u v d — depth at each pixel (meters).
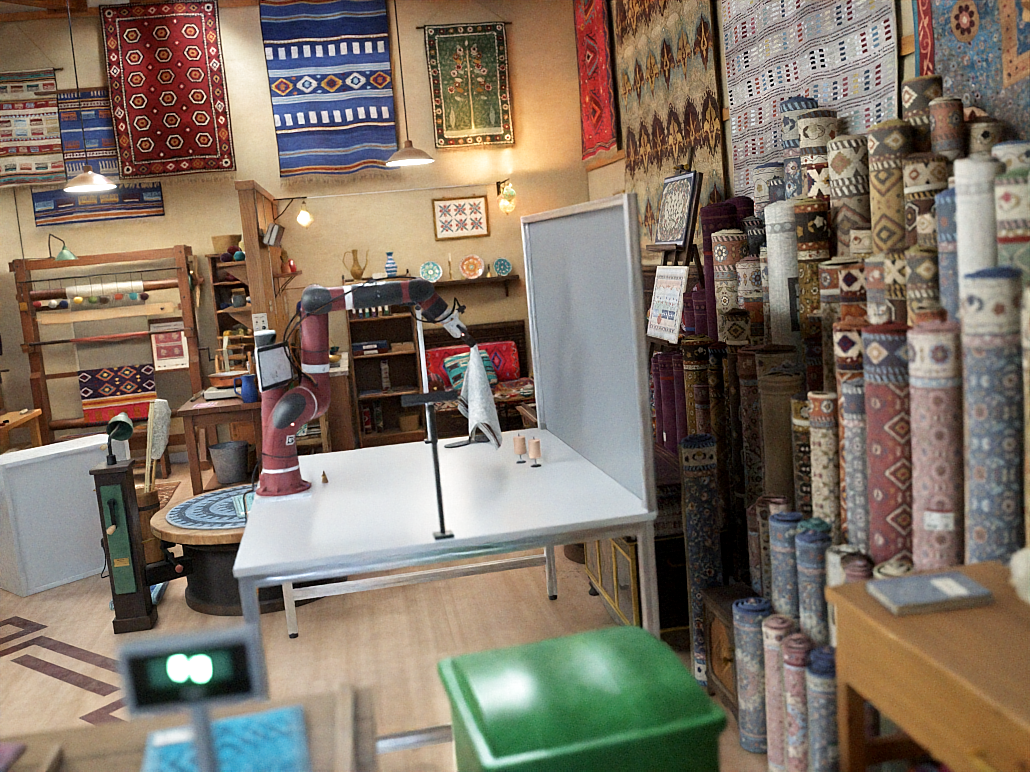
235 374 7.371
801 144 4.378
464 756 2.107
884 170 3.297
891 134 3.265
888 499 2.781
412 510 3.360
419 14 8.859
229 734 1.890
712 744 1.900
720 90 5.885
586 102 8.812
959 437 2.509
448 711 3.673
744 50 5.353
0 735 3.738
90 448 5.705
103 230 8.640
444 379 9.094
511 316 9.348
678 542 3.926
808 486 3.285
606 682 1.975
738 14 5.349
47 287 8.620
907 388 2.721
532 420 6.468
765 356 3.908
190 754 1.820
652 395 6.122
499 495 3.464
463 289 9.240
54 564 5.571
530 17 9.027
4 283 8.555
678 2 6.235
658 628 3.162
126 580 4.714
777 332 4.070
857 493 2.936
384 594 5.018
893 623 1.933
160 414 5.517
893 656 1.917
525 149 9.172
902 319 2.948
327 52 8.714
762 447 4.009
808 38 4.631
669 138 6.759
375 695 3.858
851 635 2.086
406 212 9.063
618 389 3.370
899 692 1.906
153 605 4.915
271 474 3.683
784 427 3.490
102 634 4.756
